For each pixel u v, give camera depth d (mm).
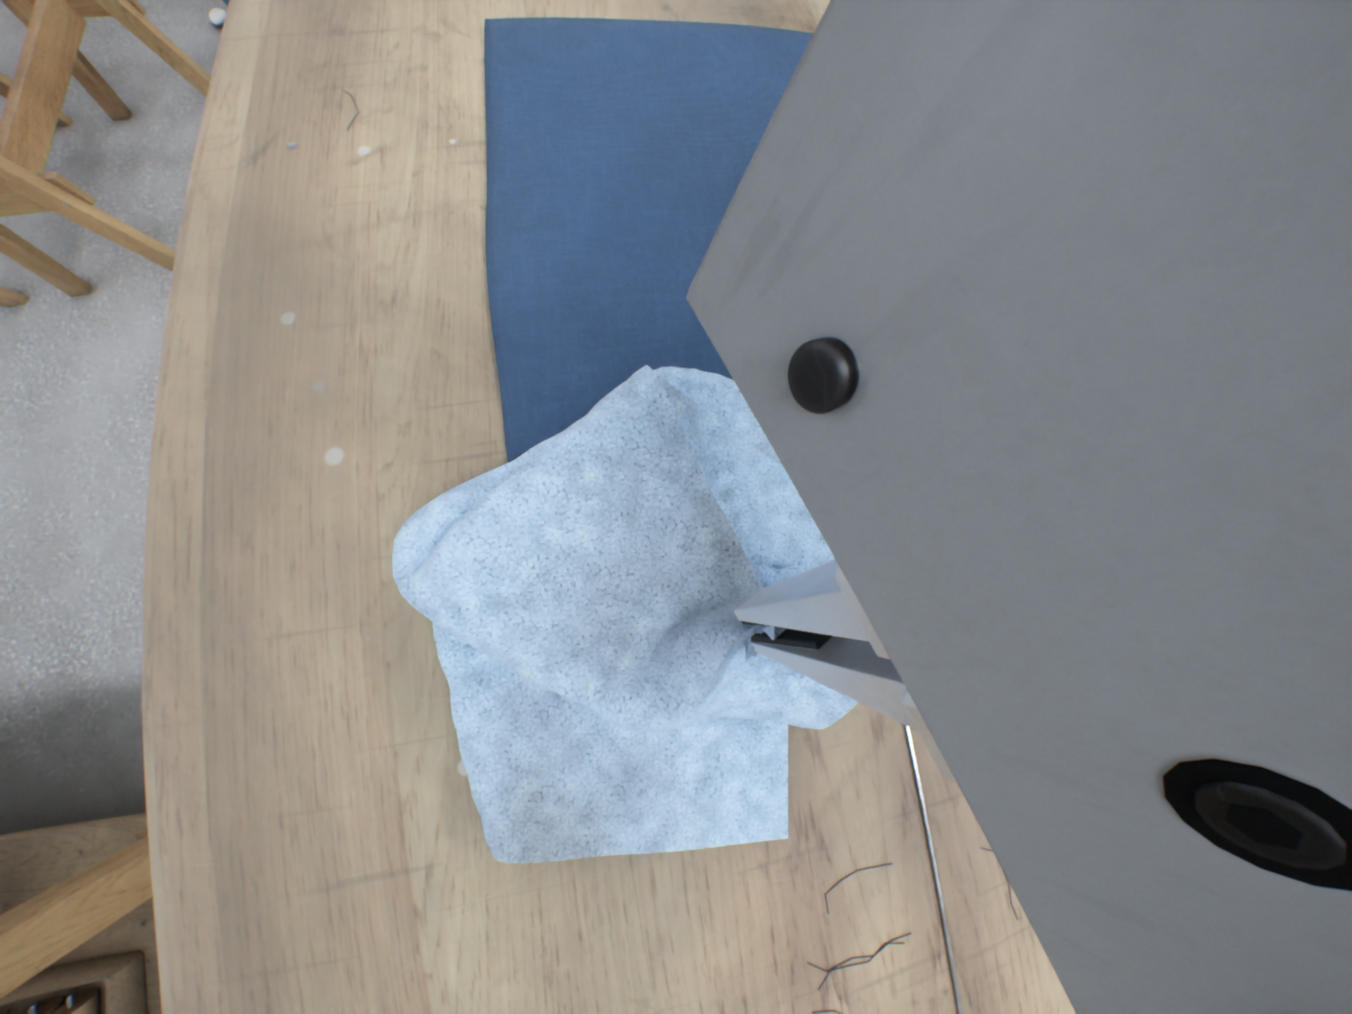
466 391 182
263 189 187
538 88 218
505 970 141
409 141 203
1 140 656
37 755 700
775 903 159
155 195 959
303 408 170
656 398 143
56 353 850
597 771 154
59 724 717
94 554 789
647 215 211
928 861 171
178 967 124
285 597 155
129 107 996
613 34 234
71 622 757
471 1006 137
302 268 182
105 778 714
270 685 149
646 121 224
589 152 214
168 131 999
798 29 264
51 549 775
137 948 530
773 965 154
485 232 199
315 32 210
